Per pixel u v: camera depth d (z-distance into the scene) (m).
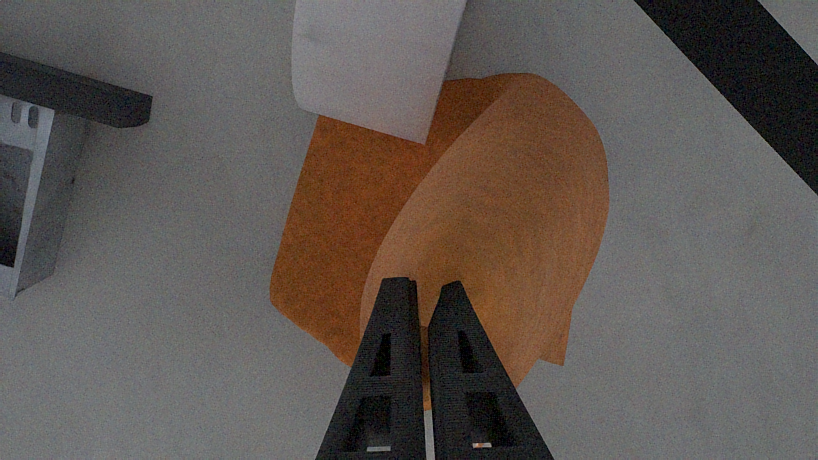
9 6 0.292
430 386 0.084
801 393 0.298
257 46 0.289
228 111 0.293
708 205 0.290
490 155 0.154
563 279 0.157
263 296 0.303
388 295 0.090
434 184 0.139
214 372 0.309
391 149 0.289
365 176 0.293
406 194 0.293
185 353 0.308
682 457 0.304
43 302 0.308
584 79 0.285
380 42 0.190
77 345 0.310
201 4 0.288
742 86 0.283
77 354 0.310
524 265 0.117
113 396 0.312
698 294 0.295
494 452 0.067
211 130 0.295
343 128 0.285
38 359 0.312
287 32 0.288
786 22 0.279
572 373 0.302
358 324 0.298
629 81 0.285
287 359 0.307
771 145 0.285
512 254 0.112
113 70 0.293
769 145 0.285
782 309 0.294
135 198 0.300
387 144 0.289
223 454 0.314
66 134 0.271
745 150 0.286
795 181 0.287
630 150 0.288
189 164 0.297
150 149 0.297
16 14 0.292
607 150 0.289
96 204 0.301
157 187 0.299
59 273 0.306
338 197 0.295
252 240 0.300
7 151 0.290
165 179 0.298
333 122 0.284
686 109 0.285
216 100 0.293
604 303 0.297
